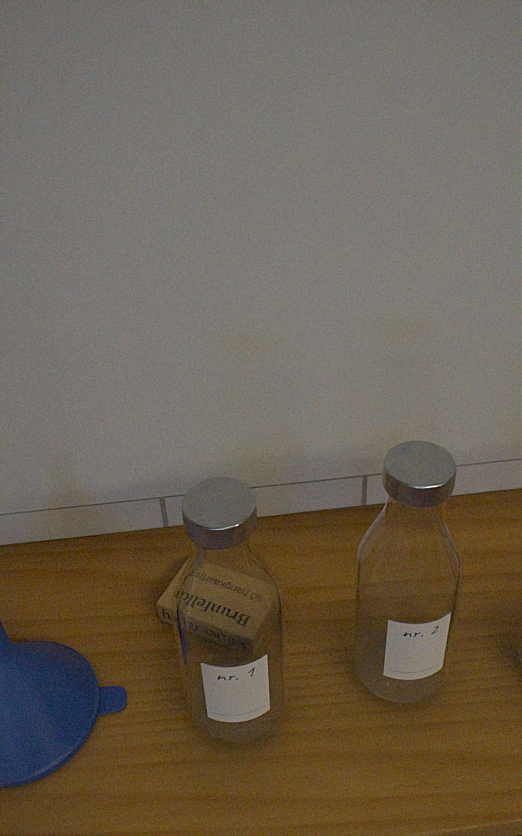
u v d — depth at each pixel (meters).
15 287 0.474
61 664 0.477
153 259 0.474
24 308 0.483
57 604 0.547
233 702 0.425
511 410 0.576
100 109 0.420
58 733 0.455
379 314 0.515
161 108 0.423
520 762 0.449
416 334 0.527
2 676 0.444
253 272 0.486
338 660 0.505
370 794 0.437
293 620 0.530
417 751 0.456
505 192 0.475
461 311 0.521
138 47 0.404
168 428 0.549
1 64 0.401
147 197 0.451
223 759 0.456
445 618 0.429
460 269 0.502
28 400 0.522
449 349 0.538
